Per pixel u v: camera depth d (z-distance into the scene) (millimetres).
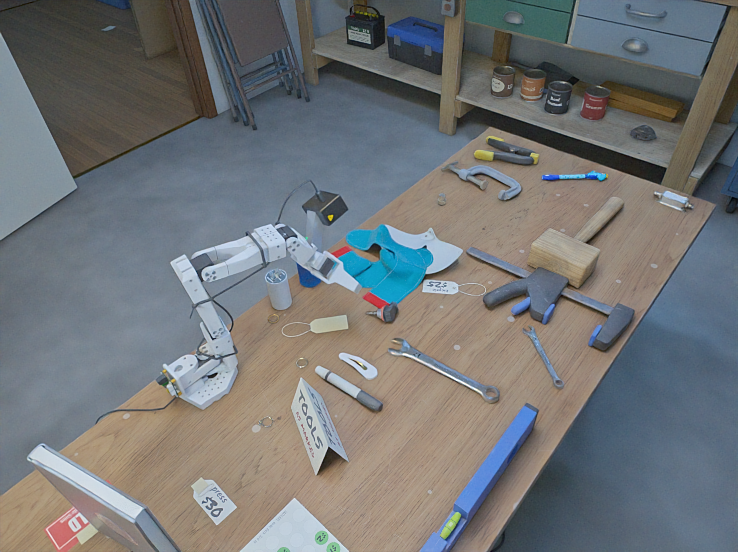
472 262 1144
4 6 4844
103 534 772
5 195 2396
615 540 1439
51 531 777
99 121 3227
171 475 831
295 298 1089
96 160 2913
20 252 2387
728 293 2050
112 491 597
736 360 1832
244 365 975
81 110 3338
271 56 3348
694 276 2121
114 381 1871
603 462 1594
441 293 1083
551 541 1443
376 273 1128
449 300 1069
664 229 1196
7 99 2287
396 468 825
